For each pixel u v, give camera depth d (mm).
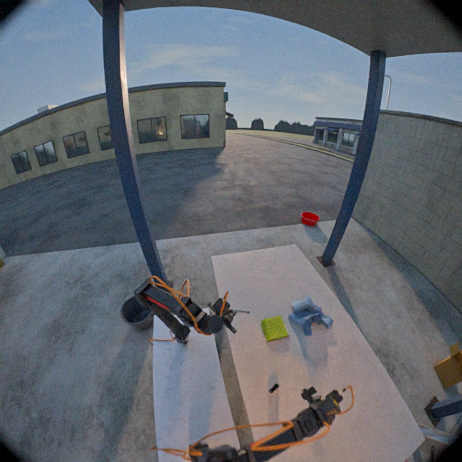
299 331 832
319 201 4241
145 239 1481
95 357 1181
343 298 1799
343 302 1752
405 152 2003
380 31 572
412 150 1866
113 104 848
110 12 475
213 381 653
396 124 2003
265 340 803
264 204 3968
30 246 2492
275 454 214
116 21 527
